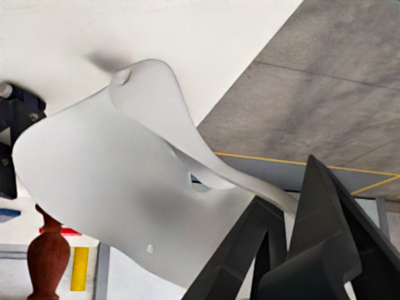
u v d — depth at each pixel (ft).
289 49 6.457
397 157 11.122
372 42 6.284
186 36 1.037
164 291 11.742
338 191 0.466
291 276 0.304
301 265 0.302
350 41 6.260
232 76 1.217
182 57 1.125
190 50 1.094
